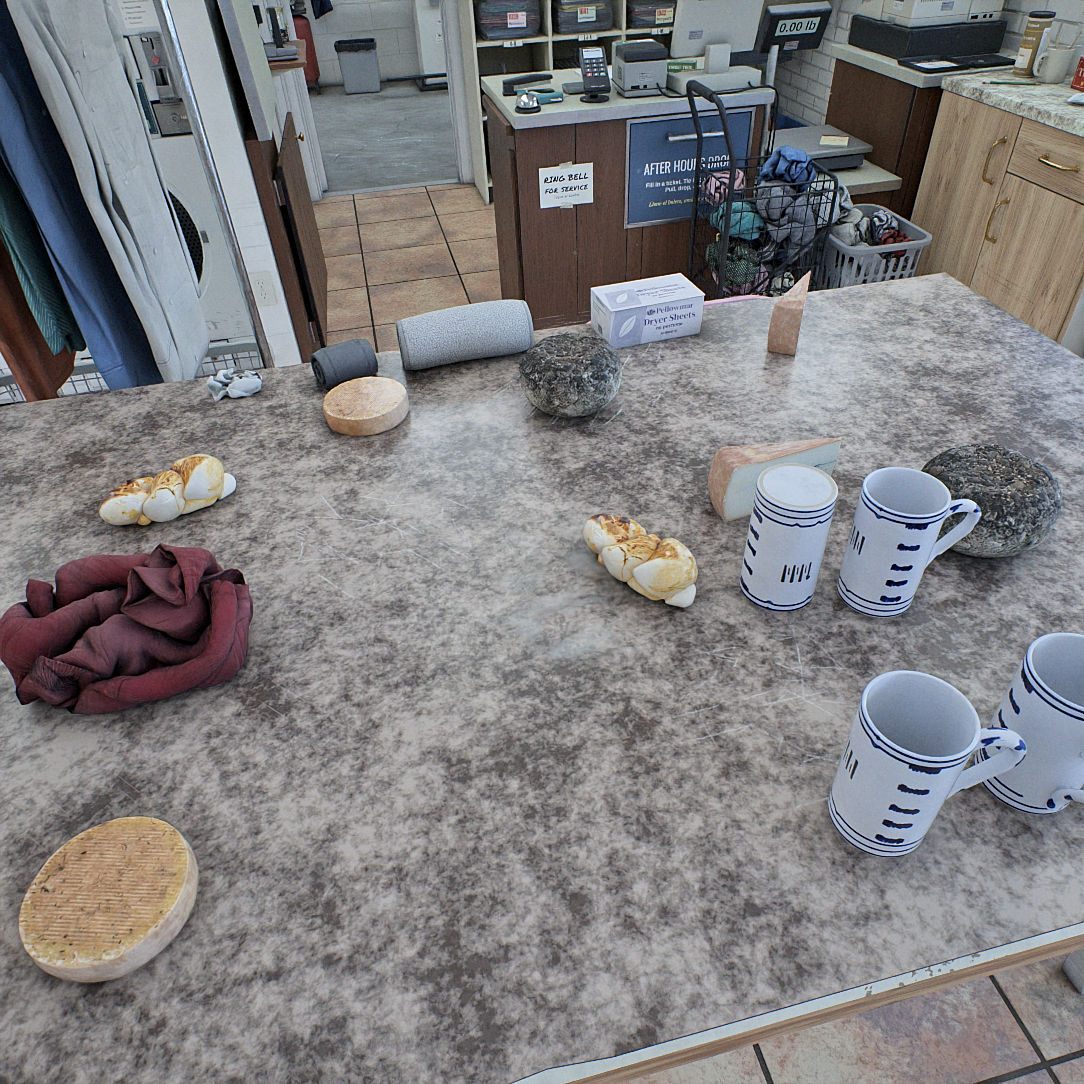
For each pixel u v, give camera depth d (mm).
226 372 1257
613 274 3001
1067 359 1239
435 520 995
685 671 797
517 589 895
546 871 645
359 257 4094
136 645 770
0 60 1104
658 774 709
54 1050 560
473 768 721
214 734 760
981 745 588
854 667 793
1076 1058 1305
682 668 800
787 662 801
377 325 3485
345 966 595
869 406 1157
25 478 1099
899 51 2948
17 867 665
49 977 597
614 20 4319
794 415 1147
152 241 1453
